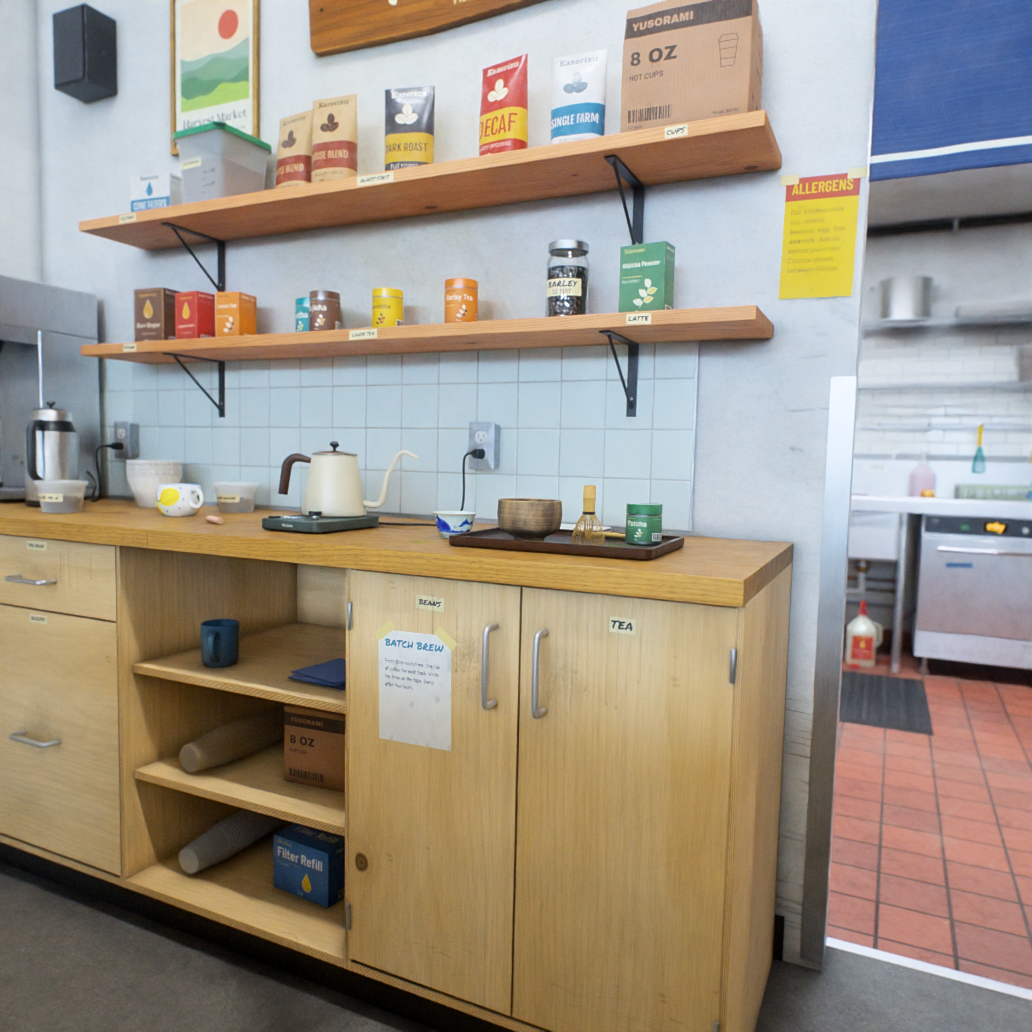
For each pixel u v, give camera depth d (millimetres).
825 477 1621
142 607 1766
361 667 1441
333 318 1929
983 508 3853
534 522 1427
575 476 1854
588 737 1256
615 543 1480
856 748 3013
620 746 1233
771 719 1479
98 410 2492
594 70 1661
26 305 2270
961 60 1435
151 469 2195
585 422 1833
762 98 1628
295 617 2223
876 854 2196
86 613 1761
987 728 3277
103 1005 1534
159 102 2355
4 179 2501
